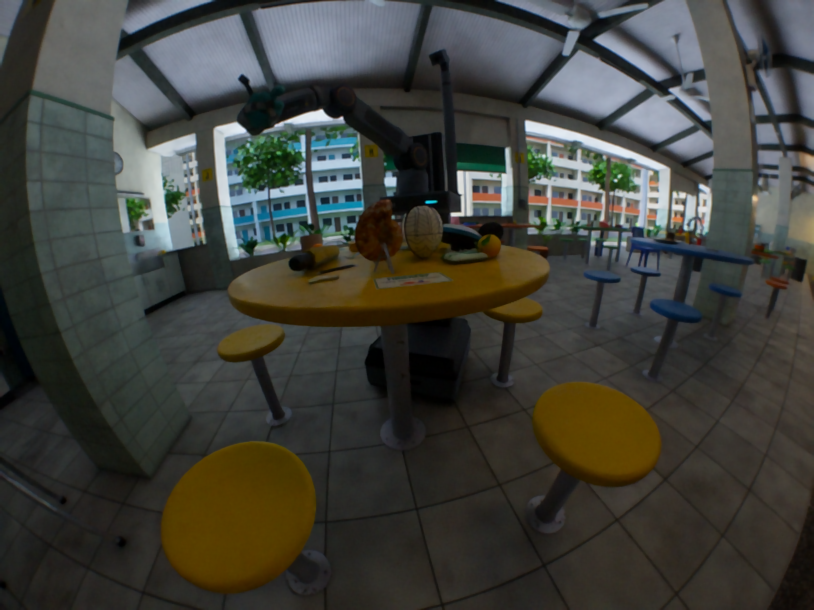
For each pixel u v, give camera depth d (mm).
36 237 277
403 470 785
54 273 353
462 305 318
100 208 528
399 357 792
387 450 877
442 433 944
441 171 1113
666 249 985
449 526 571
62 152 311
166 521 219
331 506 645
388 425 996
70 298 416
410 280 411
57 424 628
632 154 4754
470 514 601
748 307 1513
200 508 263
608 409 428
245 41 1989
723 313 1308
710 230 1356
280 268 656
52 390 393
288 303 333
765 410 471
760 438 386
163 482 601
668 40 1413
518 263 513
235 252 4028
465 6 1721
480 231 834
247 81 377
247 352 791
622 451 321
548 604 304
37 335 334
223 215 3588
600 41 2074
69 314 408
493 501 631
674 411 754
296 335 1935
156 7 932
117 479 529
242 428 957
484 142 4084
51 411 690
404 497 680
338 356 1597
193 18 1189
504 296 344
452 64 3030
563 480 463
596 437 370
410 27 2304
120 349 622
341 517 610
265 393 971
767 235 4771
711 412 651
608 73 2694
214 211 3478
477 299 323
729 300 1241
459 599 366
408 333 1308
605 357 1288
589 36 1928
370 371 1193
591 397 475
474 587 391
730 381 754
